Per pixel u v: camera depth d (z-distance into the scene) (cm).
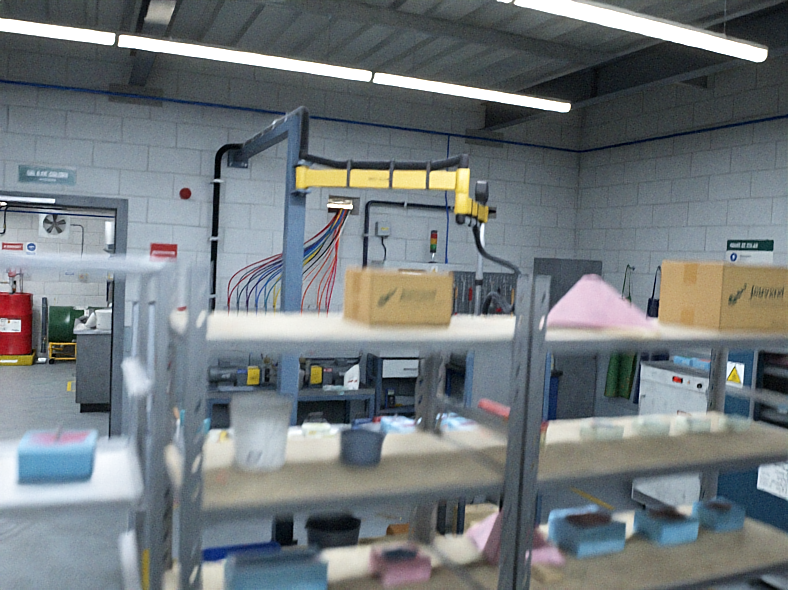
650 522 197.4
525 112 601.1
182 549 123.0
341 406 624.3
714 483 230.9
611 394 624.9
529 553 151.8
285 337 128.4
